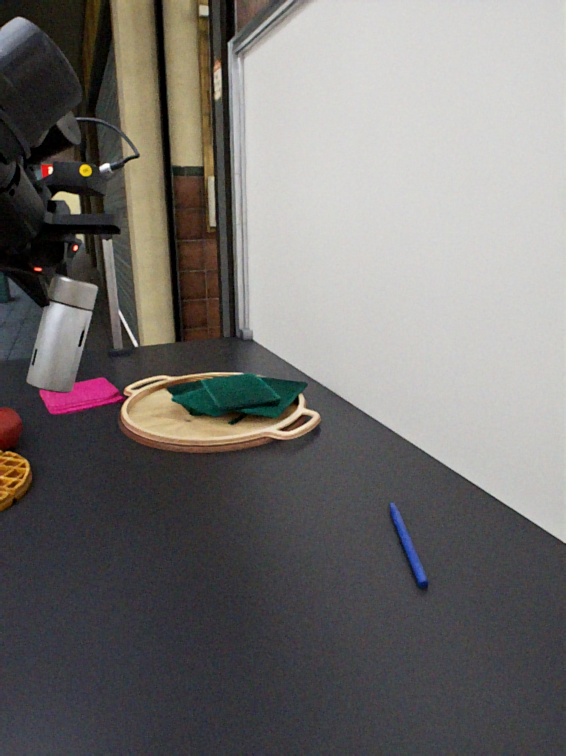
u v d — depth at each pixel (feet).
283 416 2.692
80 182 1.623
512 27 1.566
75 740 1.016
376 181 2.390
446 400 2.133
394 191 2.272
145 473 2.125
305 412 2.650
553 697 1.107
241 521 1.793
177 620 1.345
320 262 3.036
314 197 2.996
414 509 1.863
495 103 1.679
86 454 2.290
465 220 1.891
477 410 1.968
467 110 1.800
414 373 2.317
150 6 6.888
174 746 1.010
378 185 2.380
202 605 1.400
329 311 3.012
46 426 2.592
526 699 1.105
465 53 1.766
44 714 1.070
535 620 1.333
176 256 8.006
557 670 1.177
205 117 7.595
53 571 1.526
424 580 1.453
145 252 7.908
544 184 1.552
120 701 1.108
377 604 1.403
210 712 1.086
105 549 1.634
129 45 6.939
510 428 1.820
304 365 3.453
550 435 1.660
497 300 1.800
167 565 1.562
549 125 1.503
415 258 2.200
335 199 2.771
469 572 1.526
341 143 2.633
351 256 2.696
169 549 1.639
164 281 8.167
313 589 1.462
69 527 1.748
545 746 0.998
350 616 1.360
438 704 1.101
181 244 8.097
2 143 0.976
